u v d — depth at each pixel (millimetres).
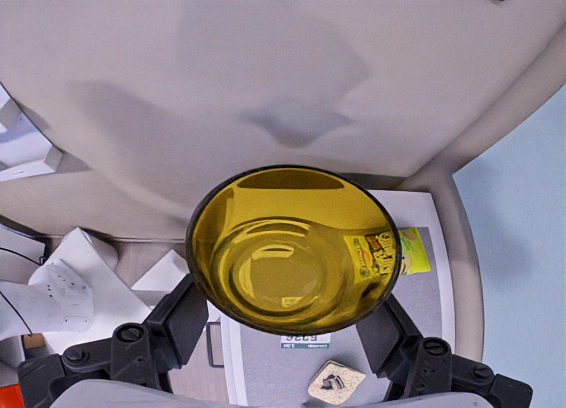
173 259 1207
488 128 307
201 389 928
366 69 259
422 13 143
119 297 400
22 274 774
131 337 53
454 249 429
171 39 188
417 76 258
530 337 179
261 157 494
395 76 266
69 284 351
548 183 190
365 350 83
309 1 151
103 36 147
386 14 158
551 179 184
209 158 483
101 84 230
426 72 246
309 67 261
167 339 61
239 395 292
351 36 202
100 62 189
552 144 169
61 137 316
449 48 189
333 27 190
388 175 590
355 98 322
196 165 507
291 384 310
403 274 383
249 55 235
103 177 505
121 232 1053
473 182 353
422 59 223
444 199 464
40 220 792
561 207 170
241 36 202
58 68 164
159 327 59
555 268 173
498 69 195
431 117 350
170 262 1201
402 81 274
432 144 437
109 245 1134
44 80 171
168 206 742
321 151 479
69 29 109
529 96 189
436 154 476
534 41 101
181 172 531
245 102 328
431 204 493
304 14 171
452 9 120
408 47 206
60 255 408
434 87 274
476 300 343
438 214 487
